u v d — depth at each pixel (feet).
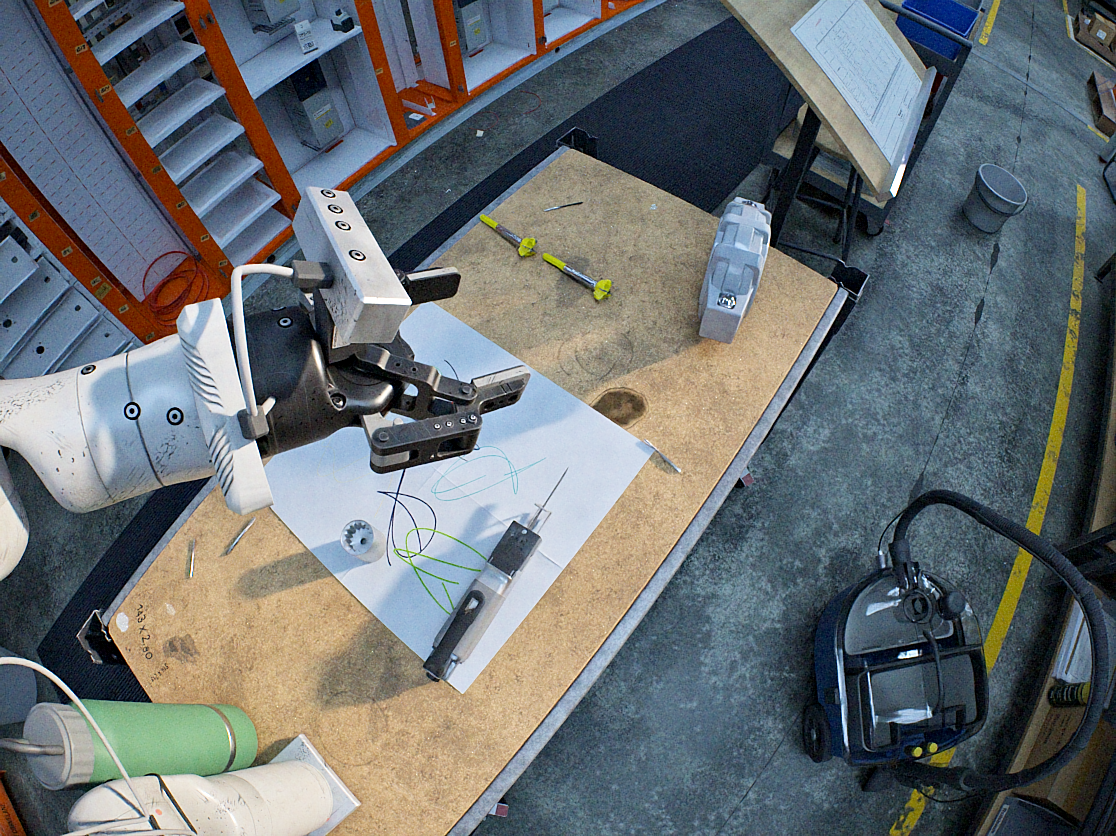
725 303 2.176
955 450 5.600
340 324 0.713
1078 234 7.342
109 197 5.145
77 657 4.510
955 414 5.803
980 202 6.881
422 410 0.982
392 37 7.371
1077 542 4.588
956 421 5.762
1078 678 3.656
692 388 2.459
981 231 7.199
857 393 5.941
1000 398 5.889
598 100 8.373
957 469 5.498
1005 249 7.049
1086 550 4.480
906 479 5.470
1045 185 7.903
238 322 0.574
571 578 2.102
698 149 7.763
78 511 0.635
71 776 0.869
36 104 3.616
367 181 7.527
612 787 4.258
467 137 8.030
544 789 4.255
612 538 2.170
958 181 7.728
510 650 1.981
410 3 6.927
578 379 2.486
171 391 0.675
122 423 0.631
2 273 3.389
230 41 5.171
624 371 2.501
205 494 2.260
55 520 5.286
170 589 2.048
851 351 6.190
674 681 4.677
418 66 8.707
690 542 2.163
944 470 5.499
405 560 2.132
